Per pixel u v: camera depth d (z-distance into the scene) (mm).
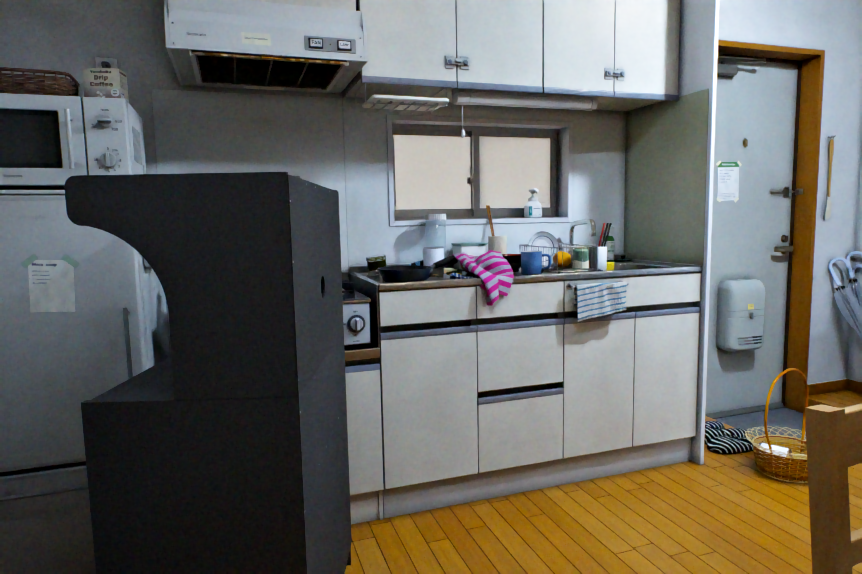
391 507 2080
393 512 2084
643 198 2710
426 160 2624
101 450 1043
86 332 1585
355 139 2385
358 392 1971
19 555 1587
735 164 3191
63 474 1602
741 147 3194
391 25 2042
